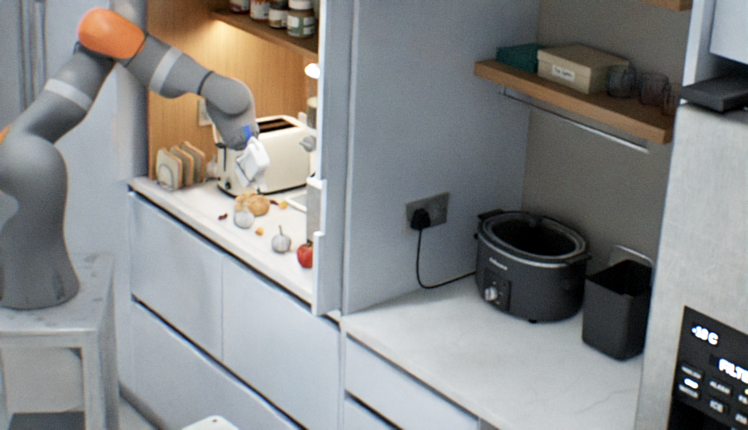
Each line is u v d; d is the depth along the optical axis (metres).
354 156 2.806
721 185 1.884
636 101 2.786
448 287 3.106
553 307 2.920
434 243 3.084
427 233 3.055
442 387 2.671
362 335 2.861
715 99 1.881
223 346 3.407
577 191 3.133
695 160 1.913
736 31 1.951
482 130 3.095
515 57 2.968
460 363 2.747
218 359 3.442
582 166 3.106
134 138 3.596
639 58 2.910
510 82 2.922
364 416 2.950
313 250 2.857
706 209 1.913
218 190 3.595
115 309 3.897
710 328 1.944
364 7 2.704
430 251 3.082
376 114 2.819
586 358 2.809
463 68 2.983
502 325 2.933
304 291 3.041
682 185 1.940
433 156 2.994
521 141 3.216
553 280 2.896
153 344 3.735
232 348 3.371
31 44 3.890
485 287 2.995
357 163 2.819
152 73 3.233
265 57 3.802
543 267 2.884
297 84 3.922
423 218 2.980
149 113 3.562
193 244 3.431
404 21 2.801
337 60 2.726
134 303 3.791
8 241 3.119
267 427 3.306
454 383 2.663
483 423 2.638
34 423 3.477
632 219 3.012
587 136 3.076
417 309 2.980
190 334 3.541
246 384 3.442
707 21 1.973
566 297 2.928
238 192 3.527
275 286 3.174
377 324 2.892
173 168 3.534
